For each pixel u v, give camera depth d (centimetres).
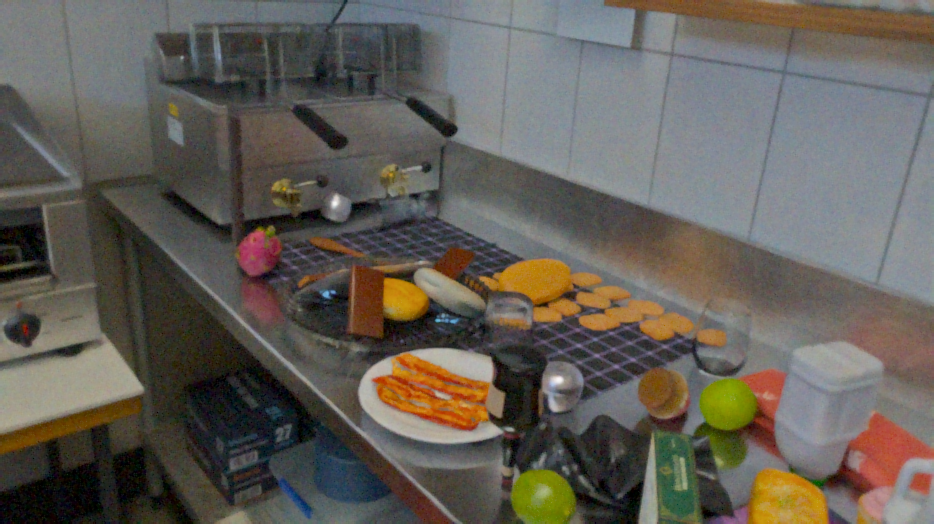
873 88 108.3
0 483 188.9
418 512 87.1
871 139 109.7
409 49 178.3
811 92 115.1
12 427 112.7
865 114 109.7
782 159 120.7
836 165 114.2
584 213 151.4
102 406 120.9
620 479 84.8
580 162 154.5
